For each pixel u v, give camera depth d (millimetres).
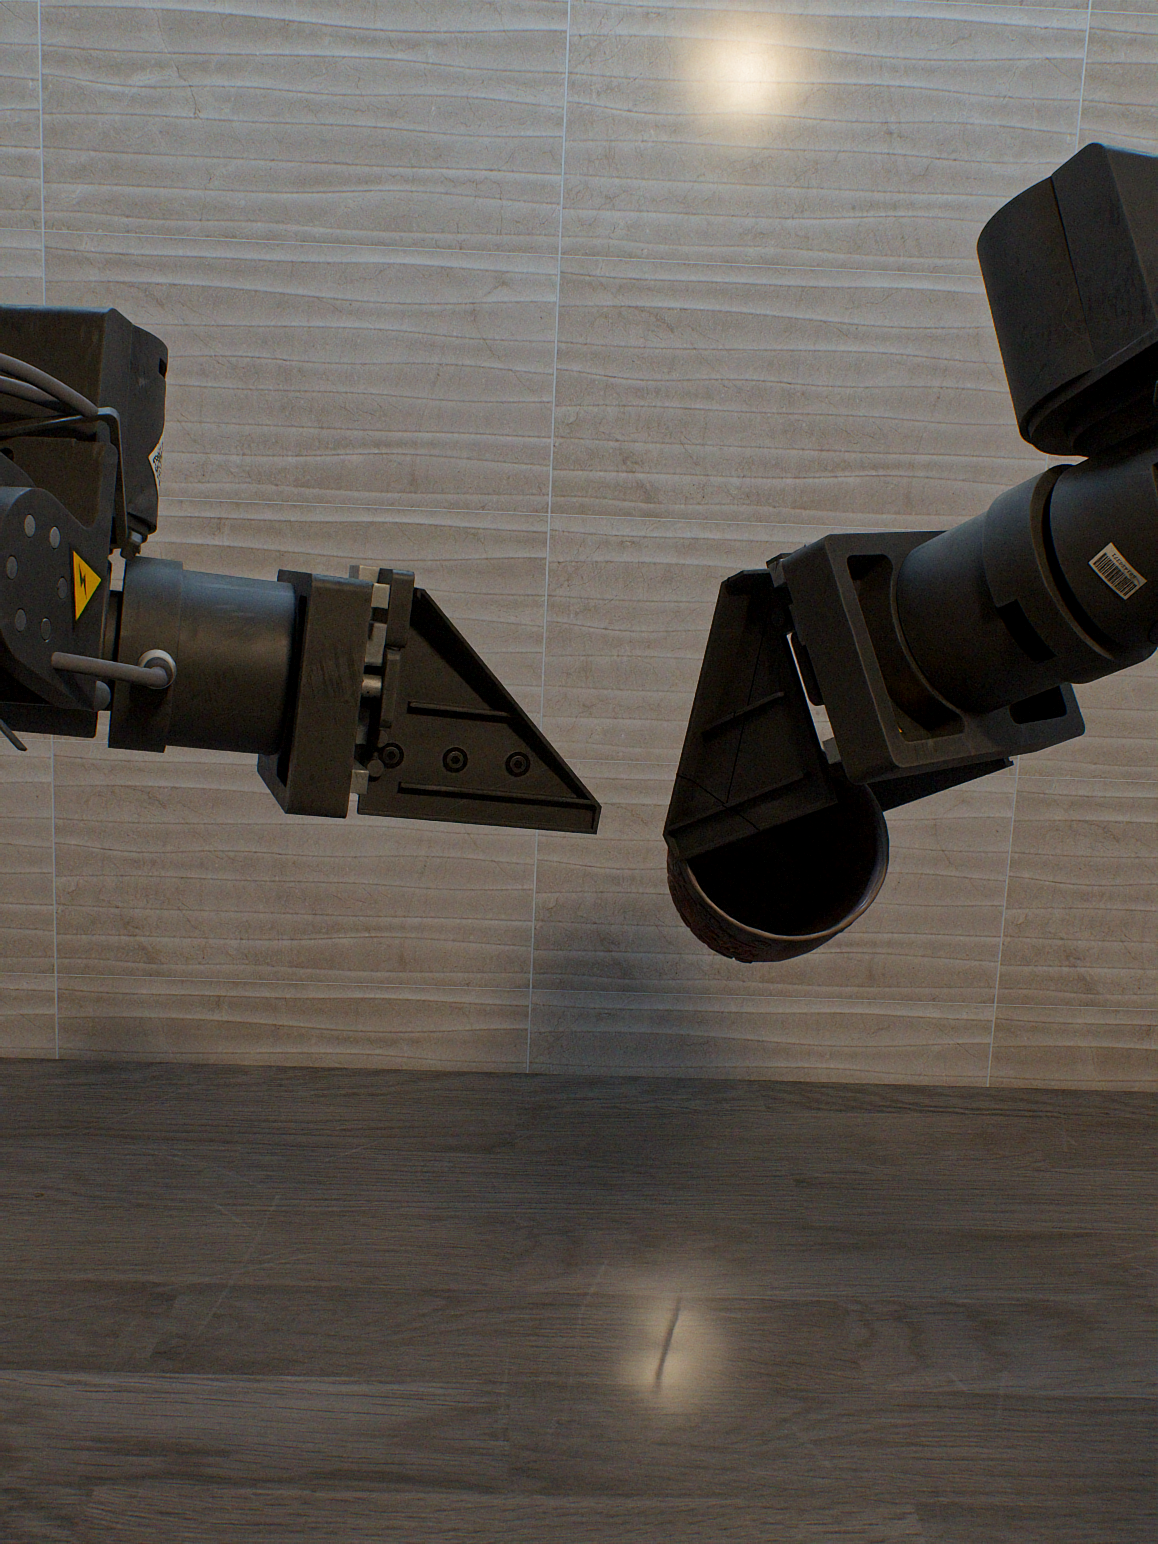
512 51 1005
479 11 1000
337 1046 1121
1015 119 1021
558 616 1071
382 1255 858
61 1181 929
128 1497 650
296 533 1055
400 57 1003
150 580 487
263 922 1103
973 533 464
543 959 1114
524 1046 1125
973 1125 1070
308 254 1023
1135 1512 668
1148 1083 1145
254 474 1048
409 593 495
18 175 1009
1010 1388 757
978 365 1049
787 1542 640
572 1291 829
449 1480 670
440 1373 749
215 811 1088
